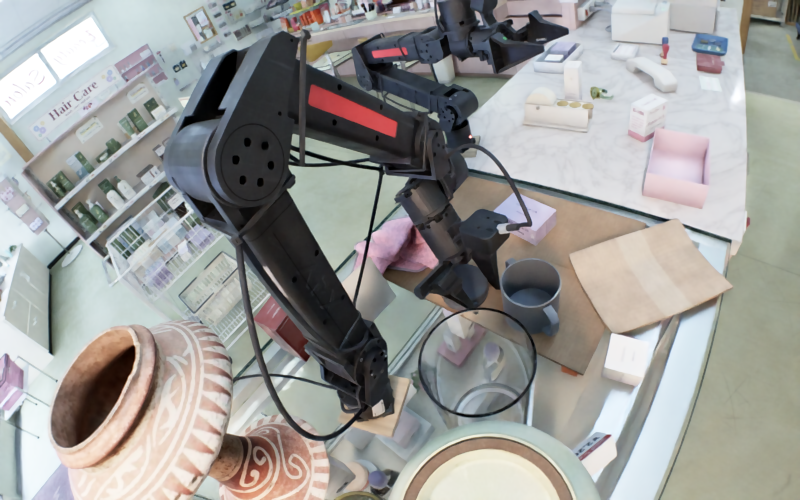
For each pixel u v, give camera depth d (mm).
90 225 2269
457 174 481
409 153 385
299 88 231
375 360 388
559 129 767
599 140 698
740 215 461
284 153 233
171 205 1722
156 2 3946
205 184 206
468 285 531
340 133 297
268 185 229
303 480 414
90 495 217
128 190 2417
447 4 540
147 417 236
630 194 575
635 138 666
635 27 933
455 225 454
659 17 858
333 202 2552
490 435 206
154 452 228
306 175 2969
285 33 210
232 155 202
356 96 300
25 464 1773
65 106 2043
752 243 1269
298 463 426
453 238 458
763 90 1895
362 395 415
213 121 214
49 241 3944
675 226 481
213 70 237
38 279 3293
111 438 212
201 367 283
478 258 526
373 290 571
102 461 213
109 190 2316
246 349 1879
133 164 2570
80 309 2892
